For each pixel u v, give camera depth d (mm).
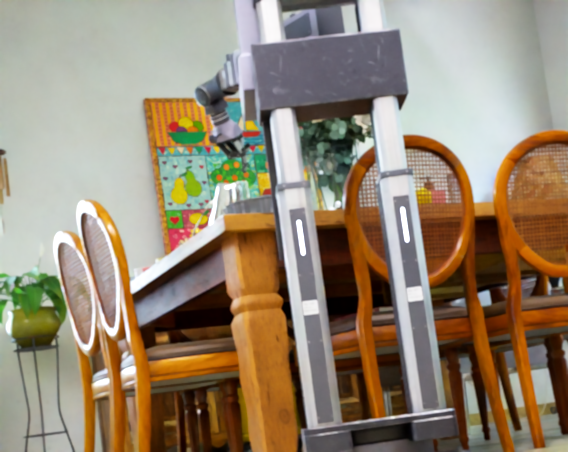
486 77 7115
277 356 3078
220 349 3287
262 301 3081
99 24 6077
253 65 2630
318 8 2764
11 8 5885
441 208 3195
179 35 6266
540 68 7308
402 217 2609
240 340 3109
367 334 3058
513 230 3280
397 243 2605
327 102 2634
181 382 3590
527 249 3291
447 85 6980
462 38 7080
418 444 2630
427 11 6997
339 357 3397
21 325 5109
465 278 3232
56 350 5288
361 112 2759
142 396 3196
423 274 2607
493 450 3443
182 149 6112
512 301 3266
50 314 5177
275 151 2673
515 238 3282
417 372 2575
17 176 5771
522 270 4292
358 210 3084
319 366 2558
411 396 2590
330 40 2649
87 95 5991
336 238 3229
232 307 3144
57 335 5212
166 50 6220
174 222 6002
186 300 3620
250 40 2697
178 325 4538
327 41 2648
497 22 7215
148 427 3188
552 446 3213
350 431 2539
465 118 7001
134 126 6077
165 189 6021
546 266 3312
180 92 6219
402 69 2654
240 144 3319
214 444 5566
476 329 3225
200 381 3701
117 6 6136
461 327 3223
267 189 6274
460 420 3595
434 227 3180
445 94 6964
